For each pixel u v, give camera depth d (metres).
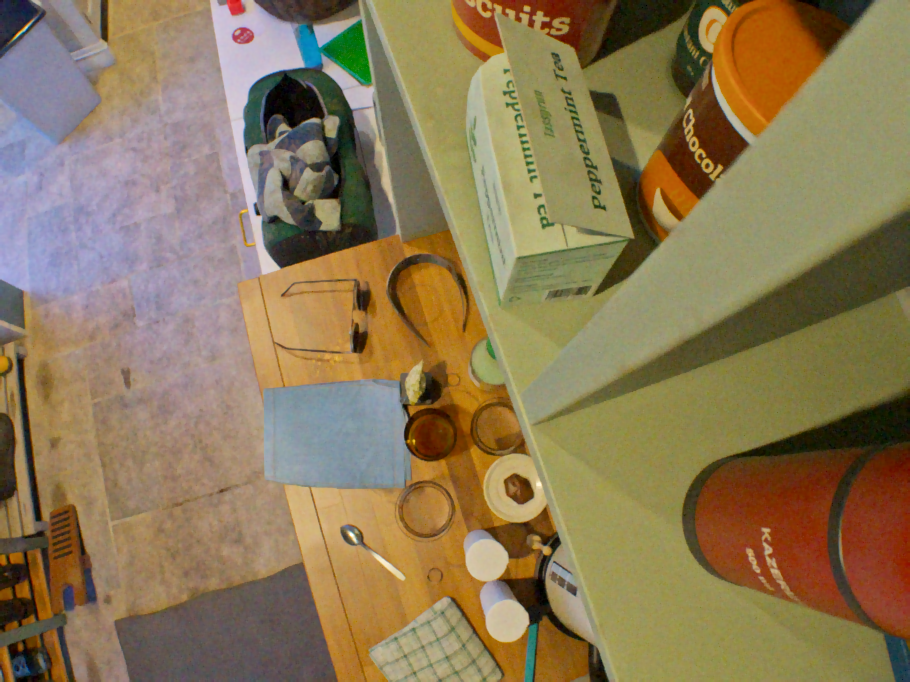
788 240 0.065
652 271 0.104
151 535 1.558
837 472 0.167
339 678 0.692
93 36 1.907
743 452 0.280
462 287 0.856
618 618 0.255
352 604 0.721
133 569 1.527
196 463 1.626
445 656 0.685
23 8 1.475
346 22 1.528
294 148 1.108
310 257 1.126
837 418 0.287
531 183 0.240
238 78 1.460
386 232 1.333
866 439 0.284
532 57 0.236
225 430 1.658
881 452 0.156
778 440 0.283
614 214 0.230
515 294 0.279
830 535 0.155
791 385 0.292
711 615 0.256
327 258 0.863
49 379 1.679
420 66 0.344
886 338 0.302
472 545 0.622
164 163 1.922
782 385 0.292
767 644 0.252
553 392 0.211
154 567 1.532
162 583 1.520
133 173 1.908
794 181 0.060
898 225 0.055
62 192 1.880
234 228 1.854
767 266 0.070
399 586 0.730
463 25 0.332
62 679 1.363
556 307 0.300
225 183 1.904
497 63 0.260
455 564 0.741
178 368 1.708
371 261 0.864
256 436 1.657
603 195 0.230
